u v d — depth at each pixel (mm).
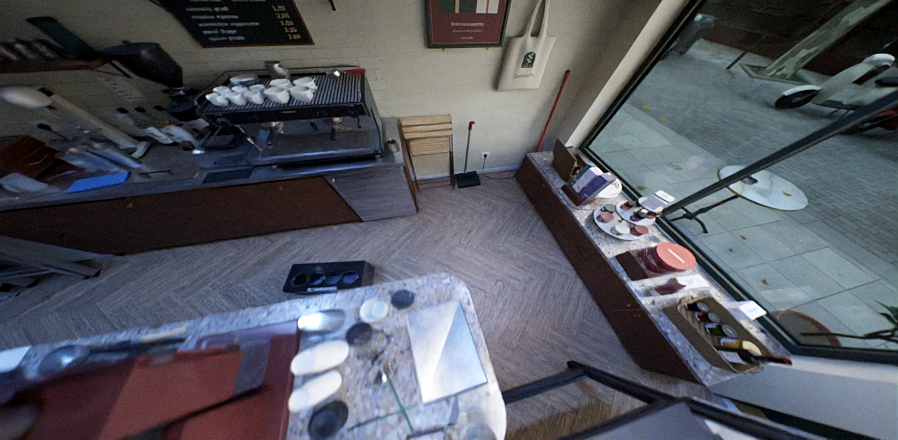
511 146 2263
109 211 1267
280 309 773
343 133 1370
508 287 1718
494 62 1445
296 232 1972
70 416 302
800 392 963
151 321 1469
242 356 571
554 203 1848
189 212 1422
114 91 1150
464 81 1523
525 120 1973
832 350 960
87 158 1148
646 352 1279
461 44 1298
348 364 678
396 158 1418
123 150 1332
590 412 1256
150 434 369
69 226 1310
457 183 2450
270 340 681
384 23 1142
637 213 1315
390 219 2104
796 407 984
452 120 1808
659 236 1533
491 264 1840
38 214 1176
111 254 1706
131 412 326
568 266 1852
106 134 1258
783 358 836
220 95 985
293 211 1653
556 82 1679
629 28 1318
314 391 535
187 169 1264
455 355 704
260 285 1657
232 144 1242
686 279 1289
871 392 786
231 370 491
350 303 796
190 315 1504
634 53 1380
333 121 1155
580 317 1593
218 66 1151
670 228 1527
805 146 925
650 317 1200
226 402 530
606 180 1397
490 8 1167
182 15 953
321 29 1111
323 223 1911
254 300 1586
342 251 1868
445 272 1780
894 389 740
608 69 1510
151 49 908
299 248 1871
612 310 1482
